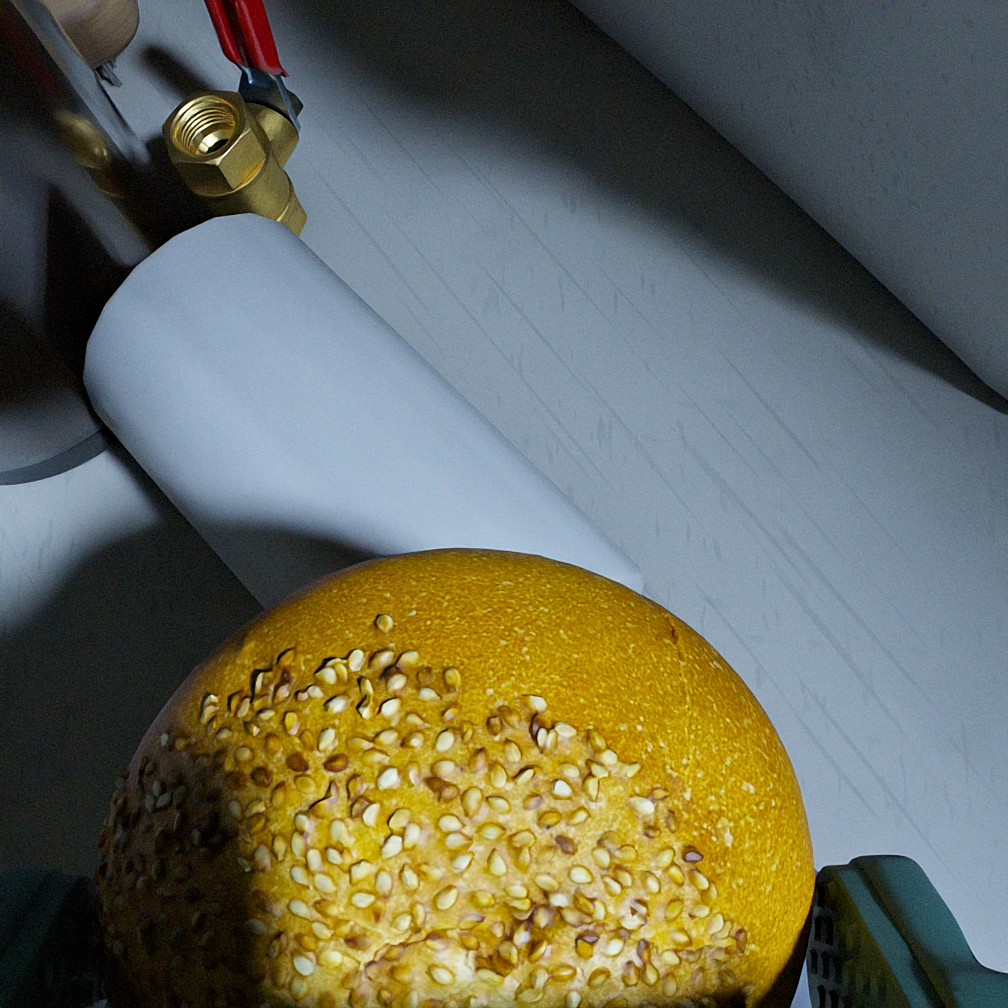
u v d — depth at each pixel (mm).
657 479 254
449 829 108
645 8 251
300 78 295
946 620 237
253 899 110
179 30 305
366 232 279
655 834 112
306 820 110
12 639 263
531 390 263
